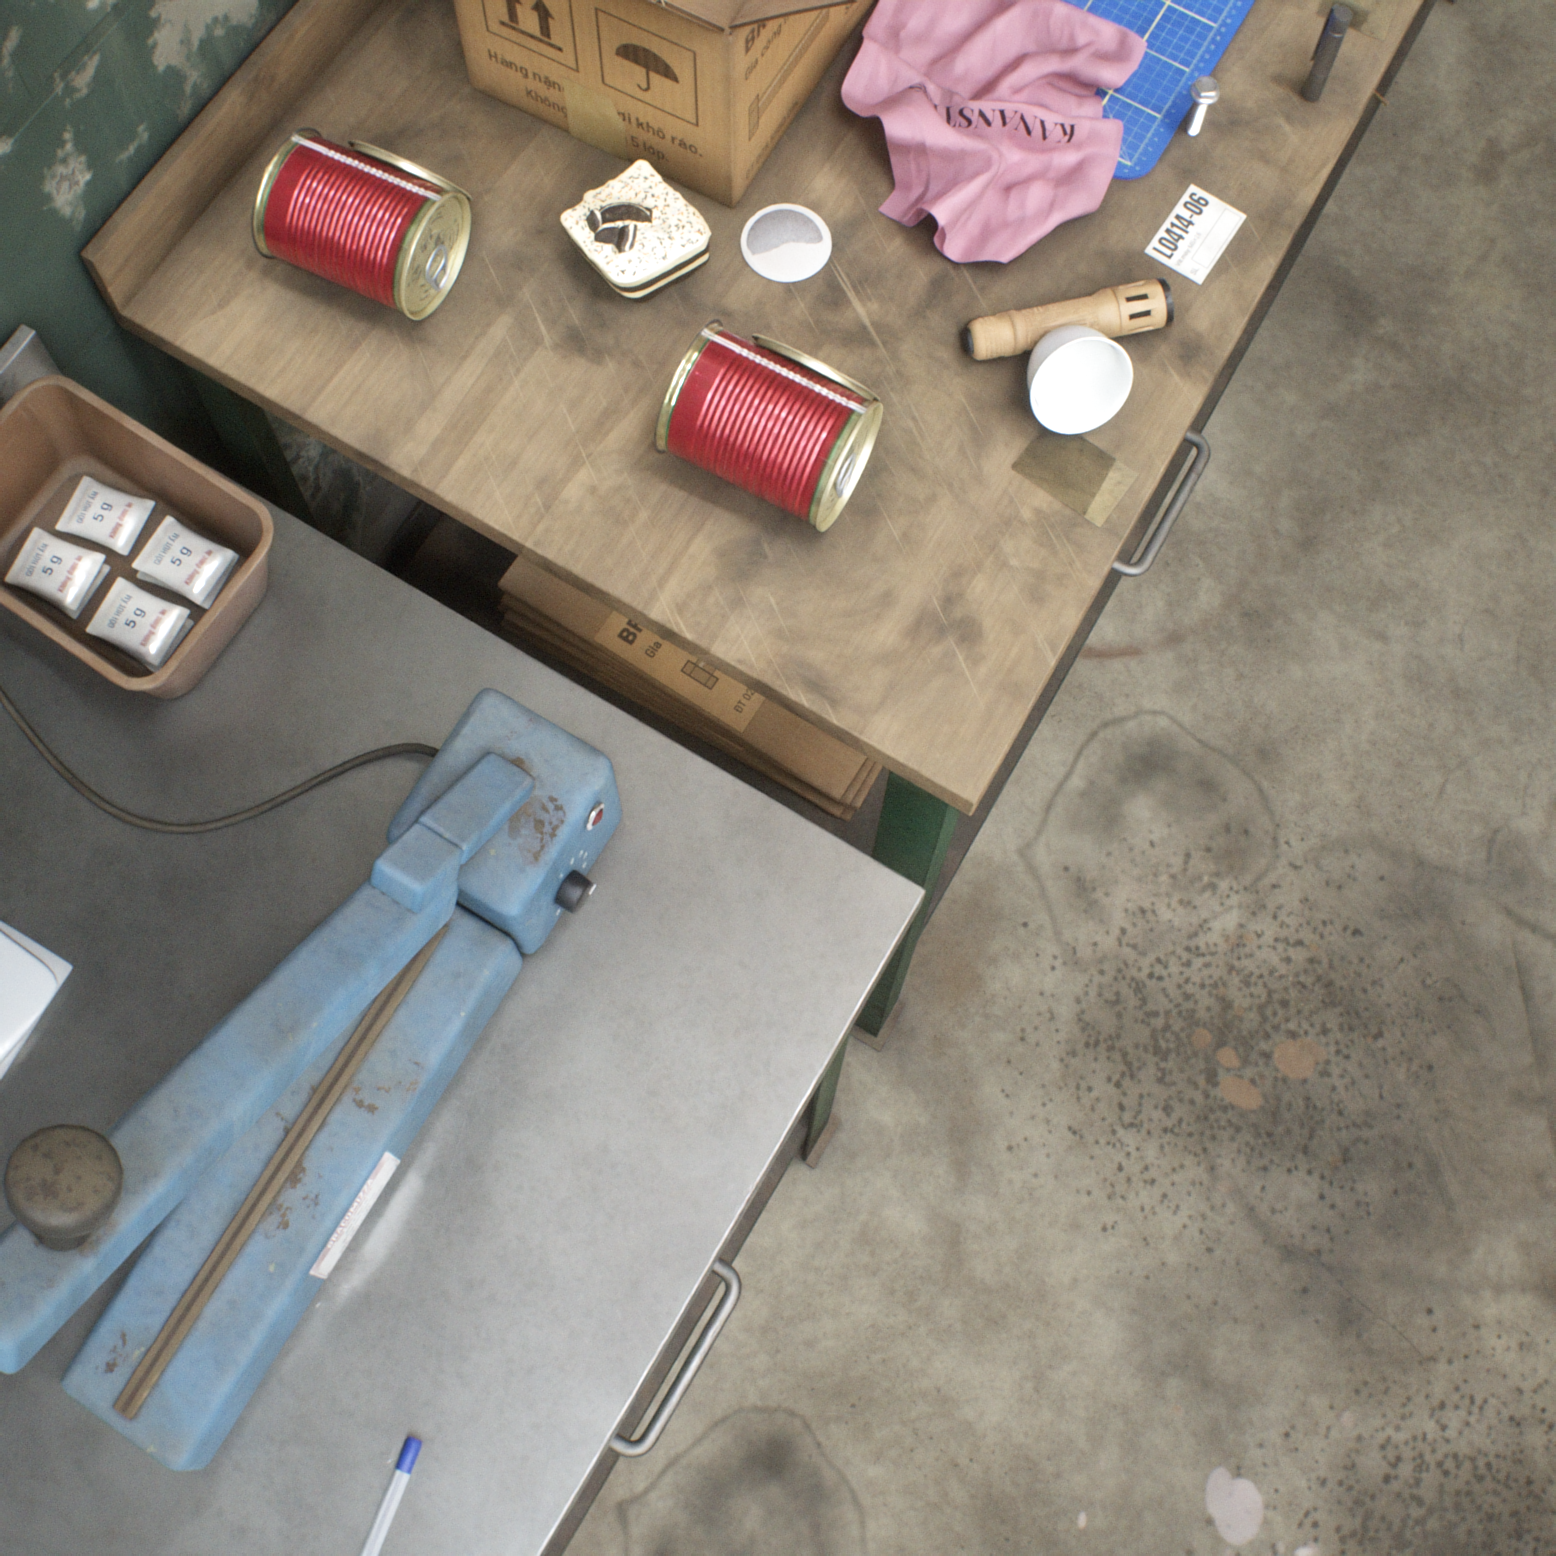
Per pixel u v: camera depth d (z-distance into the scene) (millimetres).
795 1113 1026
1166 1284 1786
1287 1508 1712
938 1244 1797
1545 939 1913
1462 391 2147
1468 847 1948
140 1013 1038
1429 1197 1818
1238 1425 1739
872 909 1067
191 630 1118
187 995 1043
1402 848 1947
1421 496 2096
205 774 1089
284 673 1113
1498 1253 1798
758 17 1051
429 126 1257
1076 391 1186
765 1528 1702
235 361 1189
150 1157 757
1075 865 1935
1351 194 2244
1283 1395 1749
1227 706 2000
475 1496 951
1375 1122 1844
